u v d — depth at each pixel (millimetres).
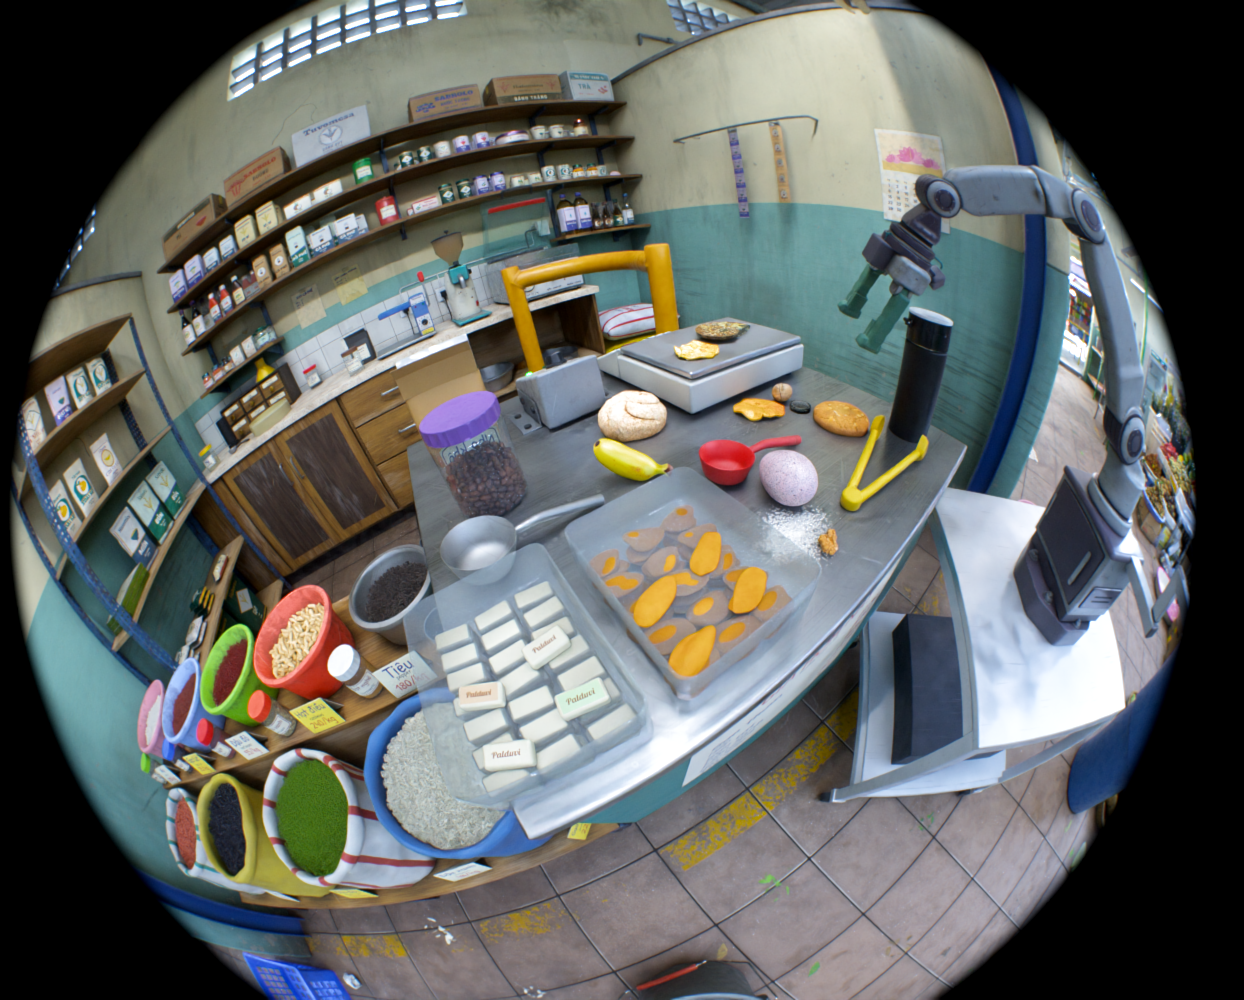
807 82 557
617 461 437
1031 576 306
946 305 785
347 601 744
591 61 1143
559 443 567
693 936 457
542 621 293
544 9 677
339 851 322
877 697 673
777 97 719
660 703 259
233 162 536
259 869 221
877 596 537
